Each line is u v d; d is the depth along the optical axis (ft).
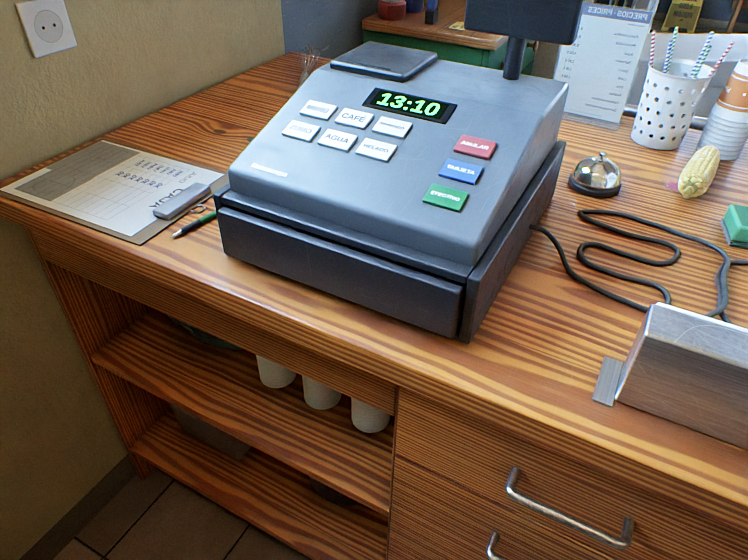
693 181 2.879
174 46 3.829
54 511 4.185
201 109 3.819
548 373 1.977
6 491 3.742
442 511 2.565
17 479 3.791
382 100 2.374
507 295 2.312
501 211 2.018
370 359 2.083
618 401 1.874
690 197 2.977
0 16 2.807
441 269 1.917
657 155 3.371
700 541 1.866
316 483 4.104
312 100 2.430
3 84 2.921
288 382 3.677
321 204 2.104
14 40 2.902
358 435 3.378
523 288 2.349
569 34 2.283
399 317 2.094
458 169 2.061
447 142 2.176
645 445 1.747
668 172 3.199
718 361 1.611
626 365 1.856
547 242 2.621
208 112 3.780
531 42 6.724
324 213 2.123
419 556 2.930
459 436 2.188
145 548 4.376
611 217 2.805
